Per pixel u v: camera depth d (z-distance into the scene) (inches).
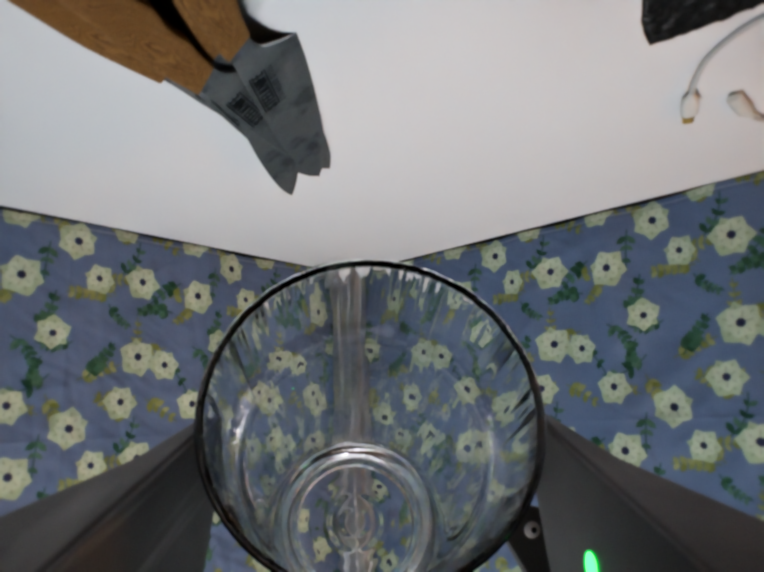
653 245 28.08
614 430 28.13
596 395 29.02
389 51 15.95
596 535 3.77
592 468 3.89
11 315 25.90
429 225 30.80
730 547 2.84
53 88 17.09
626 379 28.01
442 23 14.88
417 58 16.31
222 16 12.73
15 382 25.61
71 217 27.69
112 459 27.94
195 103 18.20
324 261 37.13
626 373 28.05
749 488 24.24
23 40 14.91
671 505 3.29
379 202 27.23
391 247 34.58
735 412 24.87
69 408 26.88
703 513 3.19
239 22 13.22
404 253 35.96
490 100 18.65
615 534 3.51
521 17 14.75
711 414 25.62
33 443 25.73
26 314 26.31
